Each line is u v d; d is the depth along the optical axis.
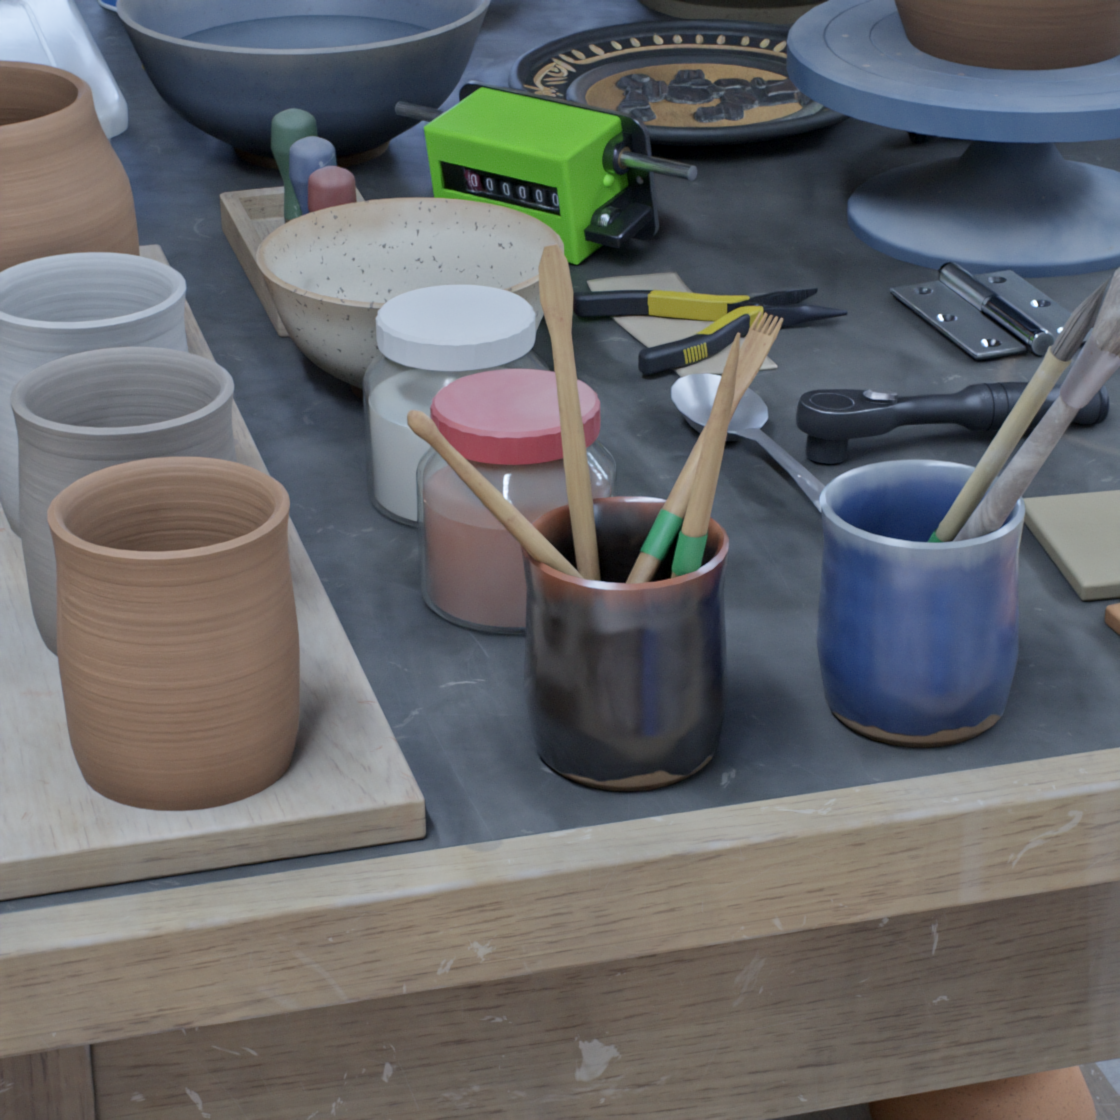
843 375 1.610
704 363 1.621
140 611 1.158
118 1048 1.229
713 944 1.222
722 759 1.262
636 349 1.644
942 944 1.311
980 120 1.659
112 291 1.425
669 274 1.734
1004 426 1.230
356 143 1.873
